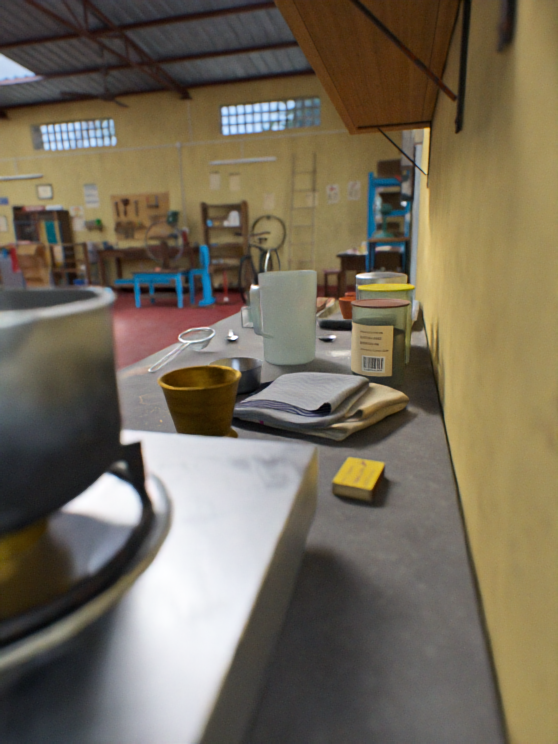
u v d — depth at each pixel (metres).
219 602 0.209
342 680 0.255
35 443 0.195
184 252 8.618
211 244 8.797
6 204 9.948
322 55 0.755
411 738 0.224
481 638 0.278
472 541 0.357
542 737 0.181
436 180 0.964
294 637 0.283
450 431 0.534
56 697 0.168
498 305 0.295
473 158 0.433
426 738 0.224
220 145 8.568
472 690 0.247
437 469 0.474
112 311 7.145
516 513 0.232
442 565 0.339
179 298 7.235
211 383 0.567
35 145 9.503
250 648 0.207
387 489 0.441
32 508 0.199
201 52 7.216
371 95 0.987
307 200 8.455
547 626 0.180
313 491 0.352
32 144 9.451
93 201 9.459
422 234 1.616
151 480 0.312
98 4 6.029
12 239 10.149
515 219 0.258
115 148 9.059
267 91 8.135
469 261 0.433
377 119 1.201
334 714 0.237
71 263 9.783
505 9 0.278
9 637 0.192
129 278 9.597
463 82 0.520
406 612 0.298
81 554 0.243
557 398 0.179
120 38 6.846
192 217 9.054
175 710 0.162
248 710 0.208
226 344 1.050
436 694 0.245
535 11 0.233
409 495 0.430
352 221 8.366
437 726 0.229
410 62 0.799
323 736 0.227
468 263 0.439
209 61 7.499
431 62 0.803
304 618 0.296
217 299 8.104
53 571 0.232
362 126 1.276
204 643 0.188
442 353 0.673
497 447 0.282
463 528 0.381
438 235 0.845
